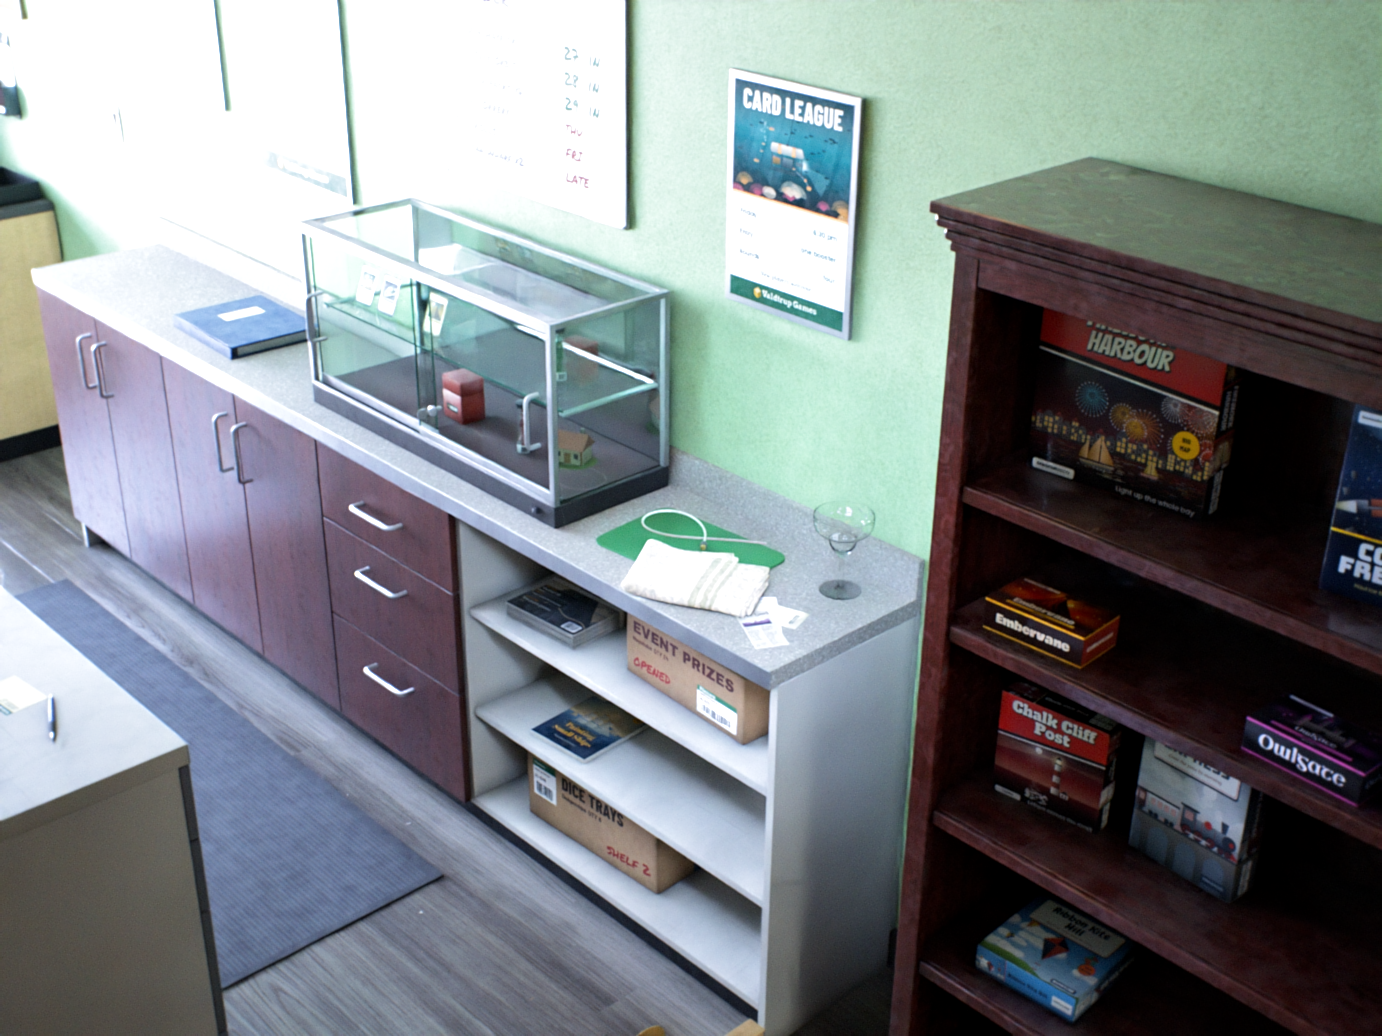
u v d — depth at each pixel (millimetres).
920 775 2842
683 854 3404
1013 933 2991
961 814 2850
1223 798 2600
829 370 3225
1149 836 2742
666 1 3244
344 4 4041
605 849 3721
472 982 3558
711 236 3352
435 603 3759
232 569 4491
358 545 3939
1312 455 2525
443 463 3683
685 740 3280
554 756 3673
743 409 3438
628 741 3729
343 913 3740
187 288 4742
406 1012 3476
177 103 4800
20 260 5613
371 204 4220
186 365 4314
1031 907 3056
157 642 4771
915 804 2873
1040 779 2839
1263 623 2268
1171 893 2673
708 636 3077
